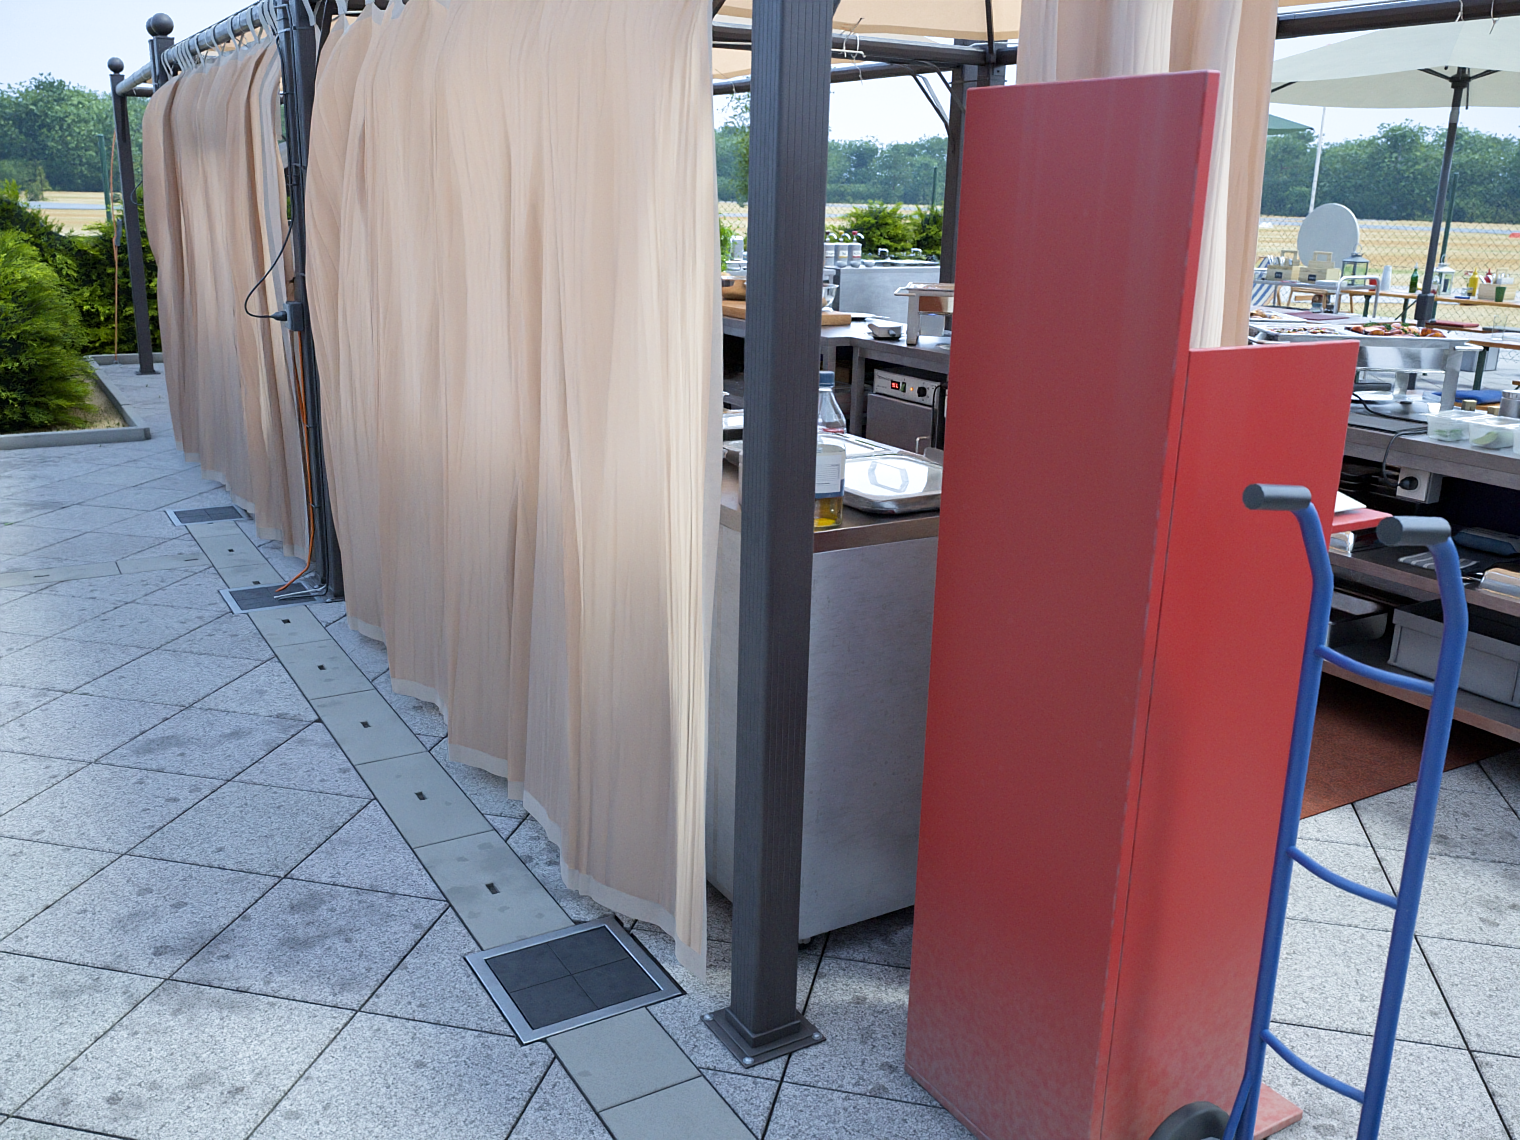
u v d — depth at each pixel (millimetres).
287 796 3271
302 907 2775
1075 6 2144
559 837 2945
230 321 5696
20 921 2696
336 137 3840
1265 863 1964
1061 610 1823
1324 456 1795
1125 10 2073
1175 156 1562
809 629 2181
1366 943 2740
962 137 5967
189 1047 2320
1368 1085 1715
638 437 2440
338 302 3972
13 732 3603
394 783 3357
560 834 2935
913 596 2510
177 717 3730
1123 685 1739
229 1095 2201
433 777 3396
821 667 2438
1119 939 1827
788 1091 2245
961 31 5519
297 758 3487
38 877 2866
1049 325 1776
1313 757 3642
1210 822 1868
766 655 2148
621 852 2660
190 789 3295
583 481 2515
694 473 2254
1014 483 1874
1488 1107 2250
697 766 2395
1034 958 1963
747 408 2097
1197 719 1795
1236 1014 2025
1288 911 2857
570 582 2608
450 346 3128
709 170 2083
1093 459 1736
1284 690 1881
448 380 3149
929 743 2124
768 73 1928
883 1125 2169
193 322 6272
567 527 2582
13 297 7685
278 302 4739
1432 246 7804
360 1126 2137
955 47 5634
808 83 1928
